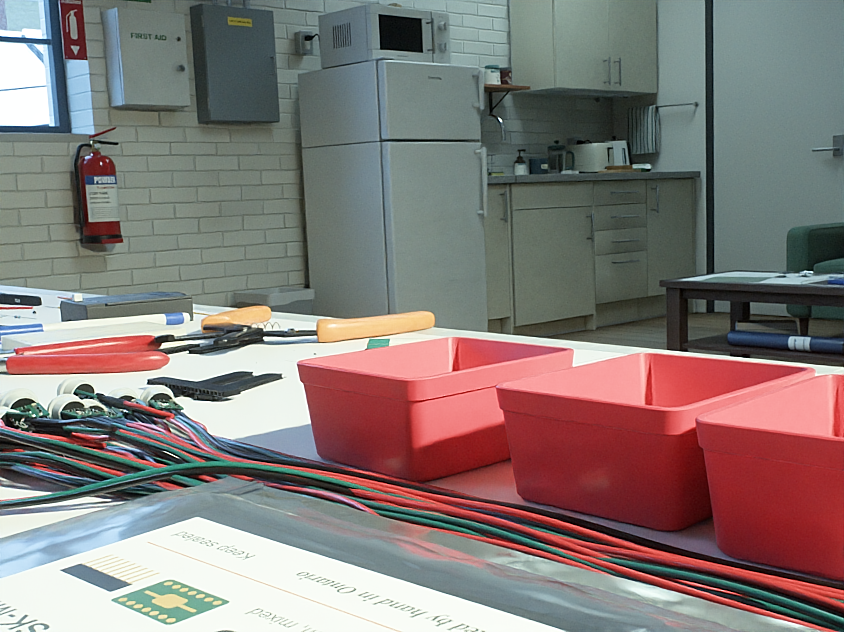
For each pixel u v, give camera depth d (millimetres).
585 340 5360
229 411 402
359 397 301
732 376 295
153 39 4411
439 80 4685
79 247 4408
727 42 6004
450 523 240
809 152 5739
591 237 5641
